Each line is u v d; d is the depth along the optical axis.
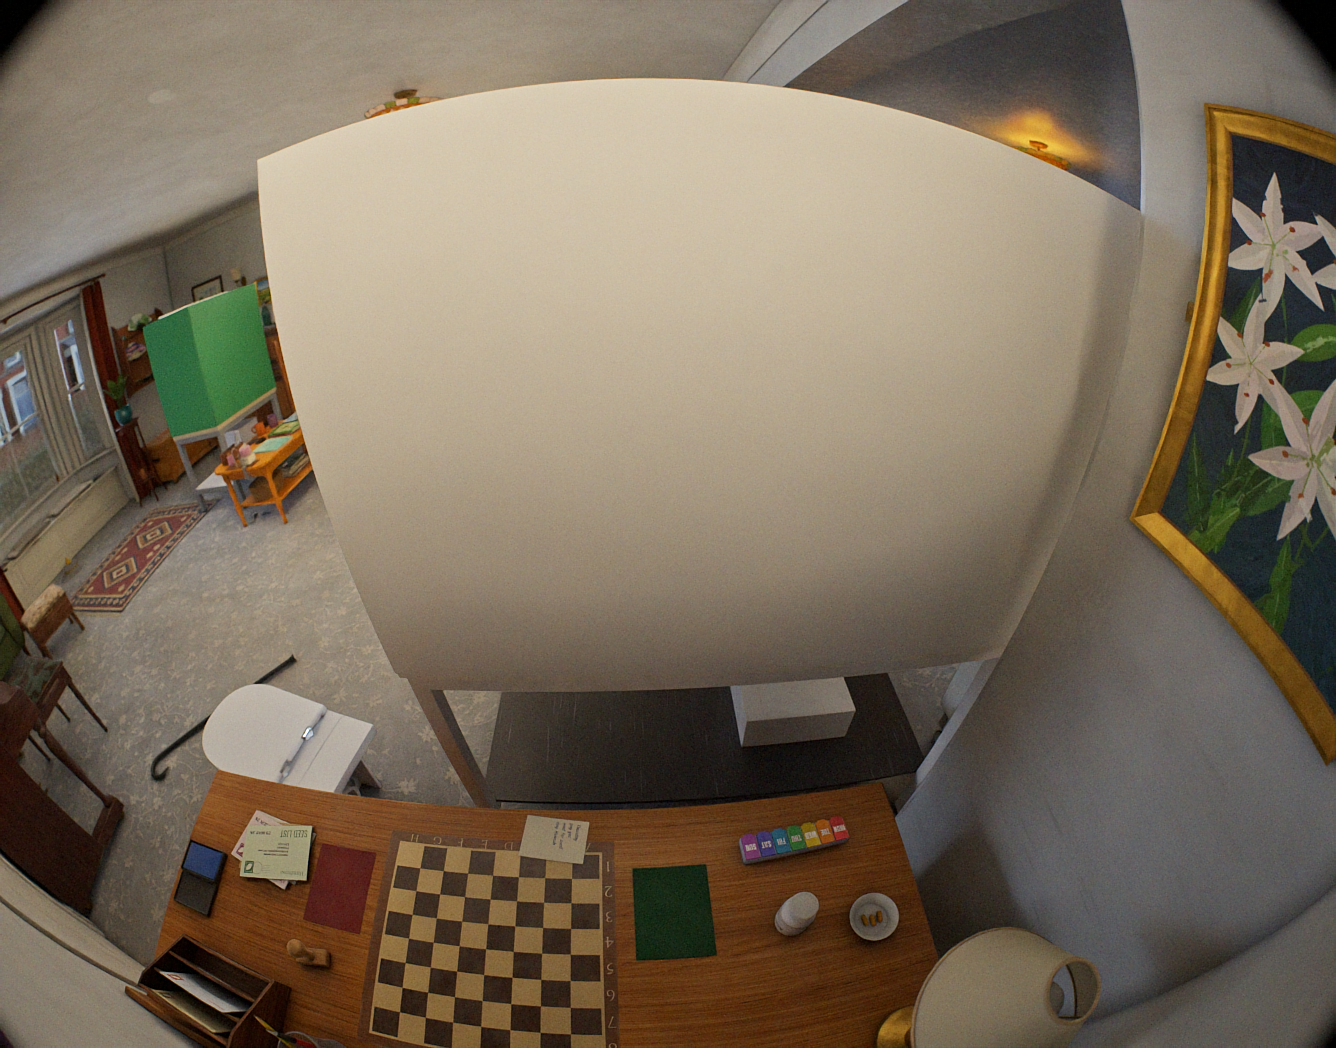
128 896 0.873
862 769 1.408
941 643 0.949
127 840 1.060
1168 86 0.195
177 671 1.847
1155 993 0.259
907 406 0.657
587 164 0.467
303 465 3.349
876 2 0.711
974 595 0.878
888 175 0.474
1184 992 0.195
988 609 0.904
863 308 0.577
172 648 1.969
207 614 2.215
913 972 0.552
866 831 0.774
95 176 0.829
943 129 0.428
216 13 0.410
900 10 0.661
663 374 0.623
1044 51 0.843
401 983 0.532
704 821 0.811
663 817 0.818
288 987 0.464
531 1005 0.538
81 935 0.426
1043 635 0.678
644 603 0.838
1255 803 0.233
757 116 0.437
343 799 0.792
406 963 0.562
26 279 1.181
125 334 2.953
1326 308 0.126
